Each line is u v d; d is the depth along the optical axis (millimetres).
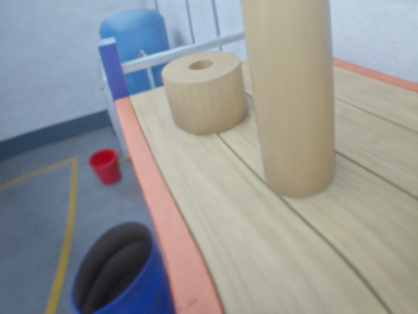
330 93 336
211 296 231
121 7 3415
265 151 357
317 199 340
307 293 225
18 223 1951
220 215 328
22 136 2780
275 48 305
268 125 336
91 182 2347
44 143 2921
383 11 699
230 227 308
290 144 328
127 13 2063
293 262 254
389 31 693
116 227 1338
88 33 3202
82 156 2744
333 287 227
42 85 2899
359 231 279
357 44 794
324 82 323
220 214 330
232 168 425
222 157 455
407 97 555
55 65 2985
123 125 570
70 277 1558
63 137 3052
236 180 396
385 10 693
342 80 684
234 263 259
